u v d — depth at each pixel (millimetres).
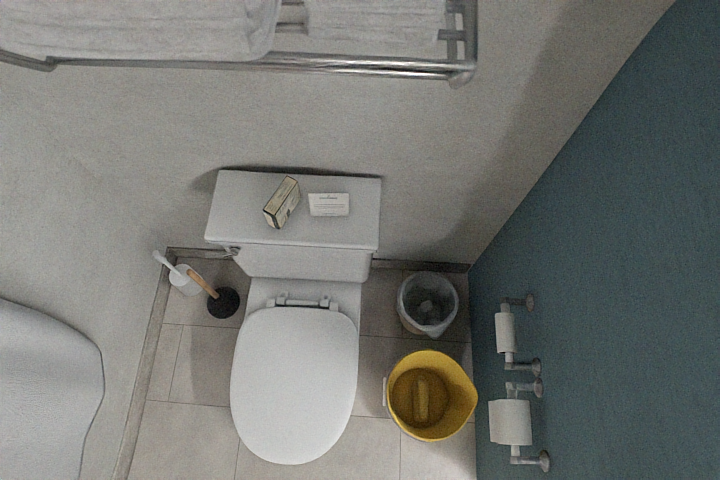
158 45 491
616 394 750
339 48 799
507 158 1088
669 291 635
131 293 1556
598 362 815
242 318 1804
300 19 745
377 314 1812
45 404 959
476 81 854
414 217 1428
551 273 1053
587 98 876
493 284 1512
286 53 519
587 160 906
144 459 1584
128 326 1544
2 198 974
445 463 1585
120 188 1365
